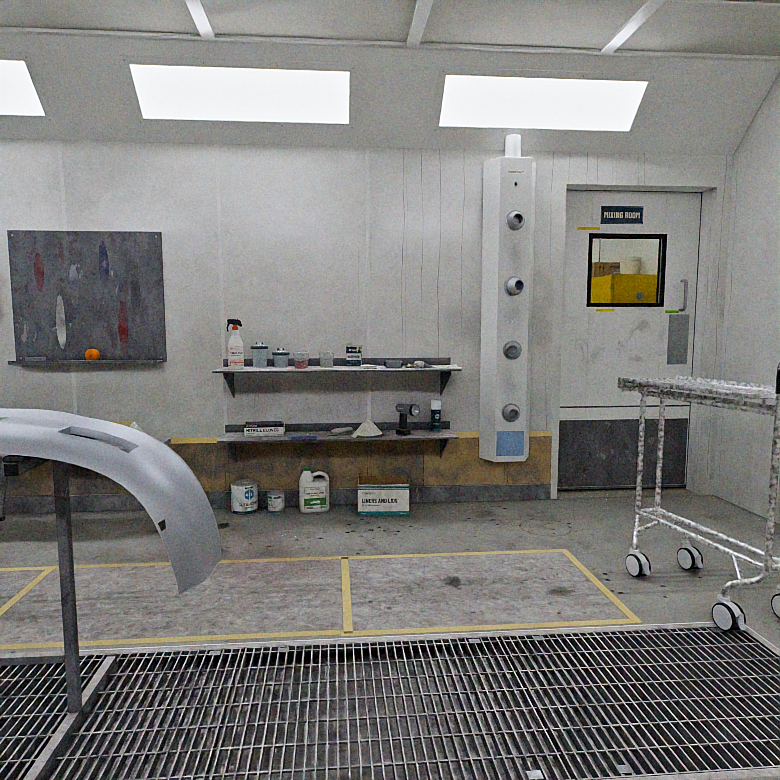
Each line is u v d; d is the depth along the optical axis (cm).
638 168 390.4
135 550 317.5
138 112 348.9
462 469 402.2
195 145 366.1
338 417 391.8
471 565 296.6
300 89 344.8
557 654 217.8
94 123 352.7
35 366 372.3
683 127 377.1
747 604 255.0
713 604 255.0
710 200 403.3
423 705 189.4
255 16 299.3
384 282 384.7
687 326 422.3
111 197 365.3
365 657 227.6
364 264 382.4
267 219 374.4
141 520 366.4
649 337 421.0
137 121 353.0
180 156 366.0
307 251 378.5
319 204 376.0
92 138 359.6
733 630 233.9
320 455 393.1
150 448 169.5
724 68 350.1
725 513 378.0
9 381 372.0
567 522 361.3
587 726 178.0
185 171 367.2
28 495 380.2
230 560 303.5
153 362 363.5
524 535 339.1
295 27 310.4
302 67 335.1
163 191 367.4
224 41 322.0
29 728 181.1
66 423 166.5
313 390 388.5
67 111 346.4
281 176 372.3
